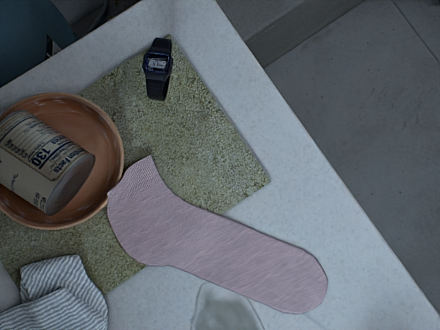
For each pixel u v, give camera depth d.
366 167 1.513
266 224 0.618
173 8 0.650
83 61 0.641
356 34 1.560
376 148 1.520
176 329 0.604
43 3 0.845
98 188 0.611
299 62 1.549
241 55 0.643
